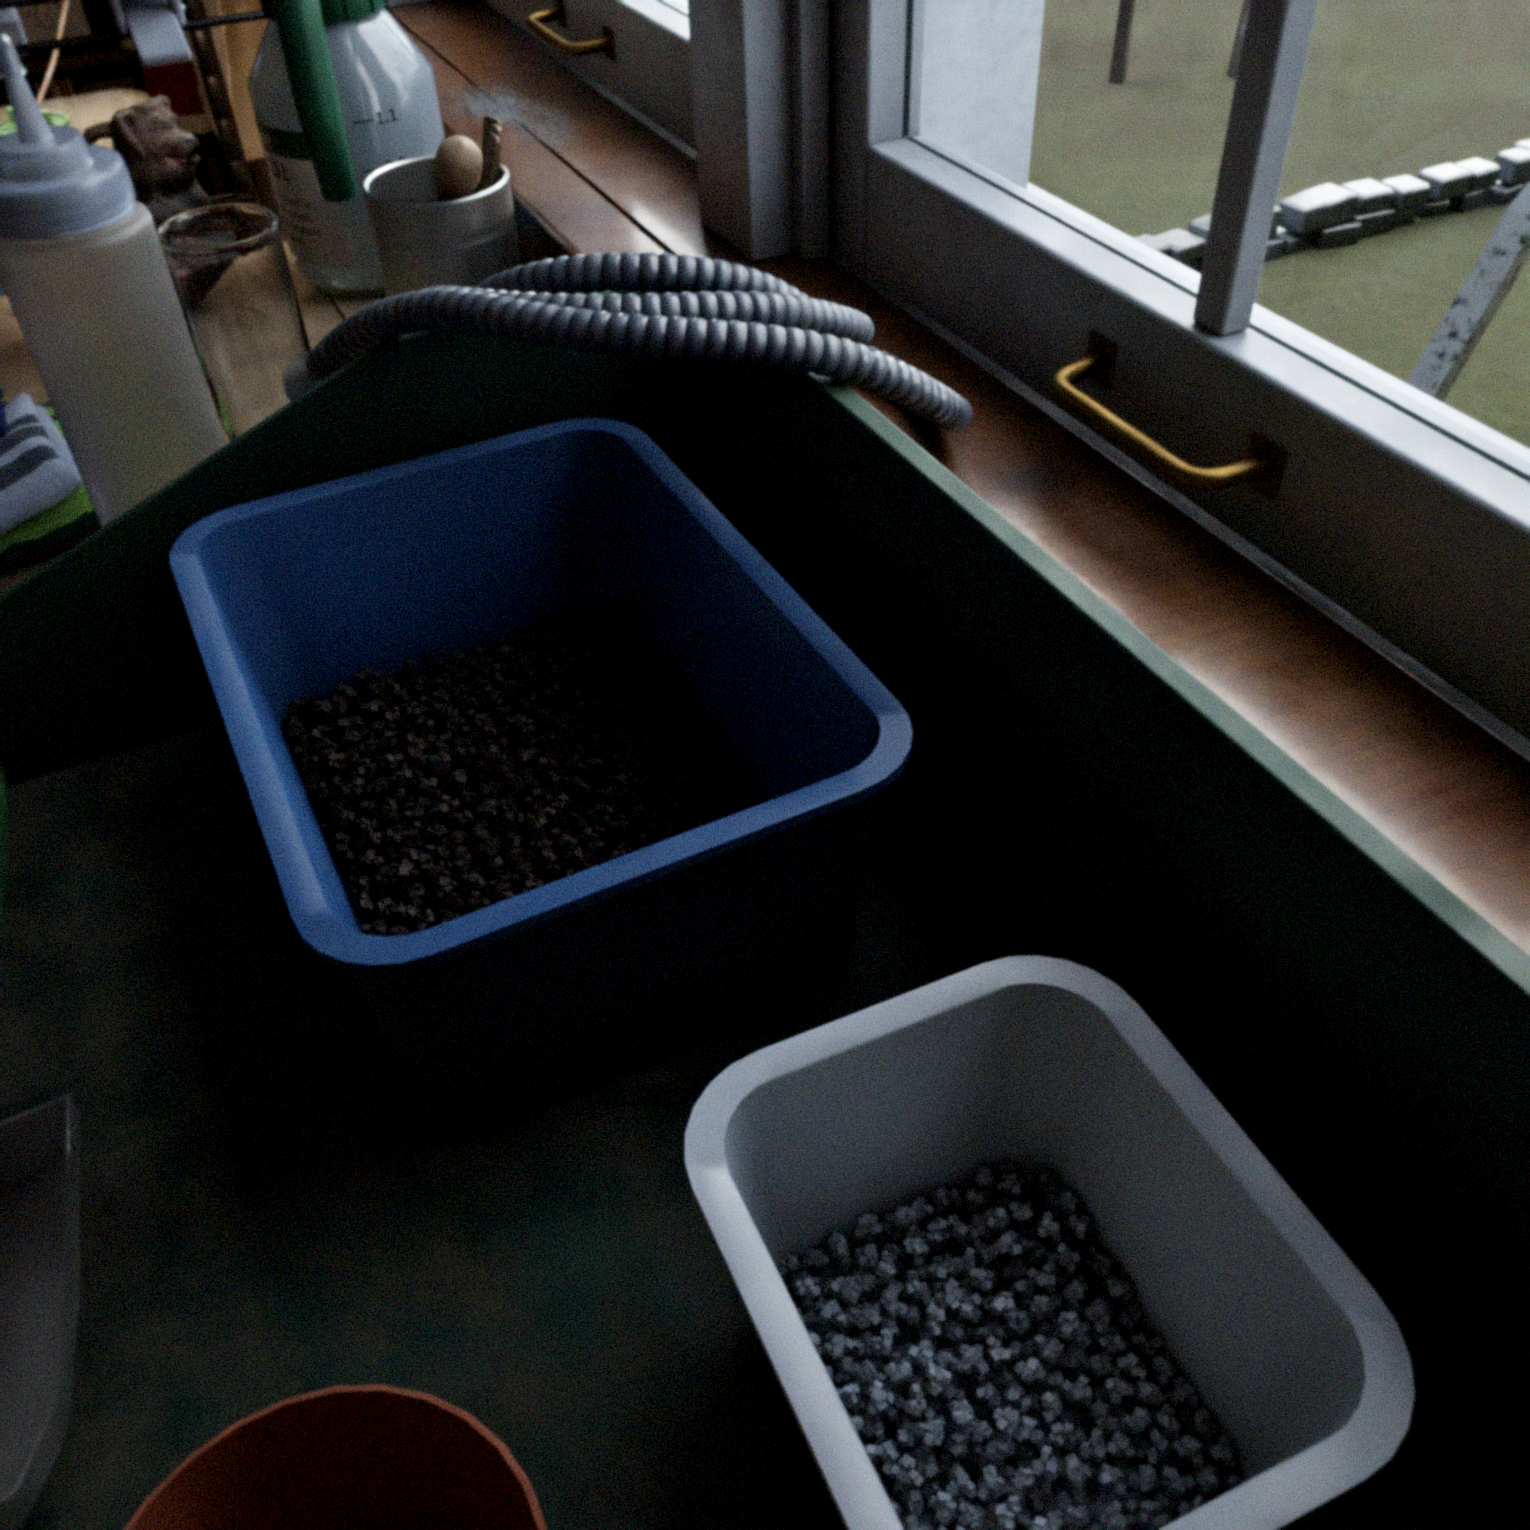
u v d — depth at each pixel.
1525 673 0.435
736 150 0.727
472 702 0.545
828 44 0.689
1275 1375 0.321
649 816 0.509
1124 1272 0.373
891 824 0.529
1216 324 0.519
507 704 0.559
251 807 0.547
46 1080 0.452
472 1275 0.397
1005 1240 0.377
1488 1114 0.300
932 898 0.500
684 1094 0.441
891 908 0.497
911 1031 0.355
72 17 2.254
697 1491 0.351
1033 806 0.442
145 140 0.846
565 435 0.553
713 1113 0.335
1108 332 0.568
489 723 0.533
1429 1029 0.308
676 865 0.373
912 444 0.454
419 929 0.463
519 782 0.516
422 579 0.557
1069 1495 0.341
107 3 2.519
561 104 0.978
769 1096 0.345
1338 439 0.474
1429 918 0.297
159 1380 0.377
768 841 0.397
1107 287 0.560
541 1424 0.365
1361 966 0.322
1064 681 0.401
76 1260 0.375
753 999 0.451
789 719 0.473
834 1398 0.284
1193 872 0.372
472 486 0.546
